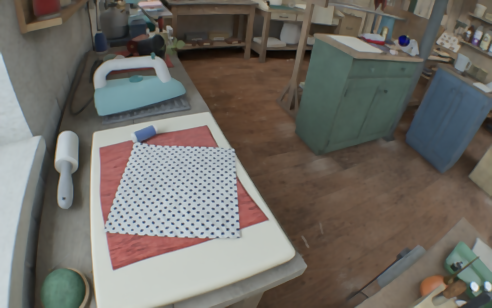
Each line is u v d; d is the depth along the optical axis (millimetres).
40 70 533
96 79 600
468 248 504
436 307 285
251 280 365
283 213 1552
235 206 430
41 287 276
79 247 362
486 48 1508
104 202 401
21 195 336
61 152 461
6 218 297
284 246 381
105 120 639
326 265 1289
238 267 347
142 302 287
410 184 1867
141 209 401
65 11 502
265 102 2640
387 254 1353
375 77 1656
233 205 431
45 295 264
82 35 1122
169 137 560
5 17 333
